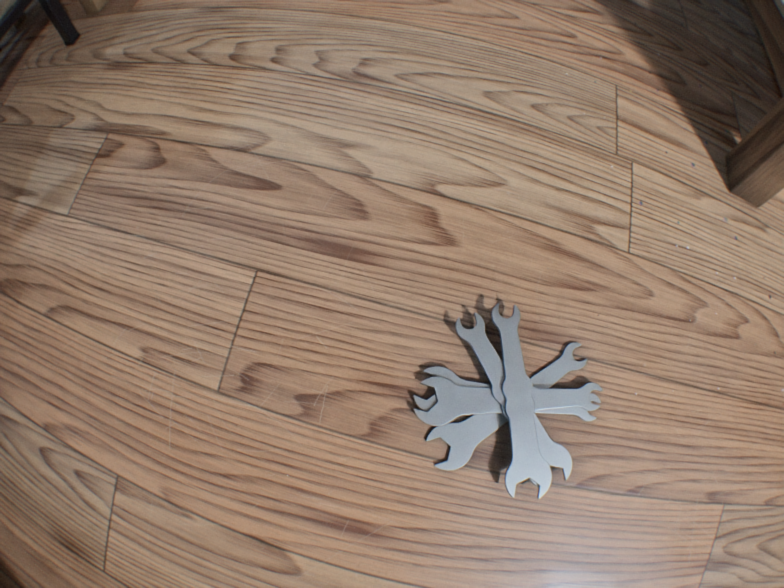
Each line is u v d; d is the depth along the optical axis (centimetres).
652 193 51.4
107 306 46.0
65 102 54.7
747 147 47.4
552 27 59.0
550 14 59.9
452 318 46.6
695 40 61.7
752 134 46.0
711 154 54.0
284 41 56.6
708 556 39.2
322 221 49.1
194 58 56.0
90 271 47.1
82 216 49.0
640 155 53.0
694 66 59.3
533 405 42.0
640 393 44.8
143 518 39.8
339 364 45.1
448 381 43.4
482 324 44.5
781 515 39.9
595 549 40.2
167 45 57.1
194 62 55.8
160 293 46.6
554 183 51.1
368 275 47.6
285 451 42.7
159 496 40.7
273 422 43.4
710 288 48.3
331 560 39.8
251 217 49.1
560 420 44.0
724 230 50.6
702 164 53.3
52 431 41.6
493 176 51.1
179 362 44.7
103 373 43.9
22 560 36.1
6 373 43.1
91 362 44.2
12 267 47.0
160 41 57.5
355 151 51.5
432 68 55.4
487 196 50.4
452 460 42.4
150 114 53.2
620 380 45.2
